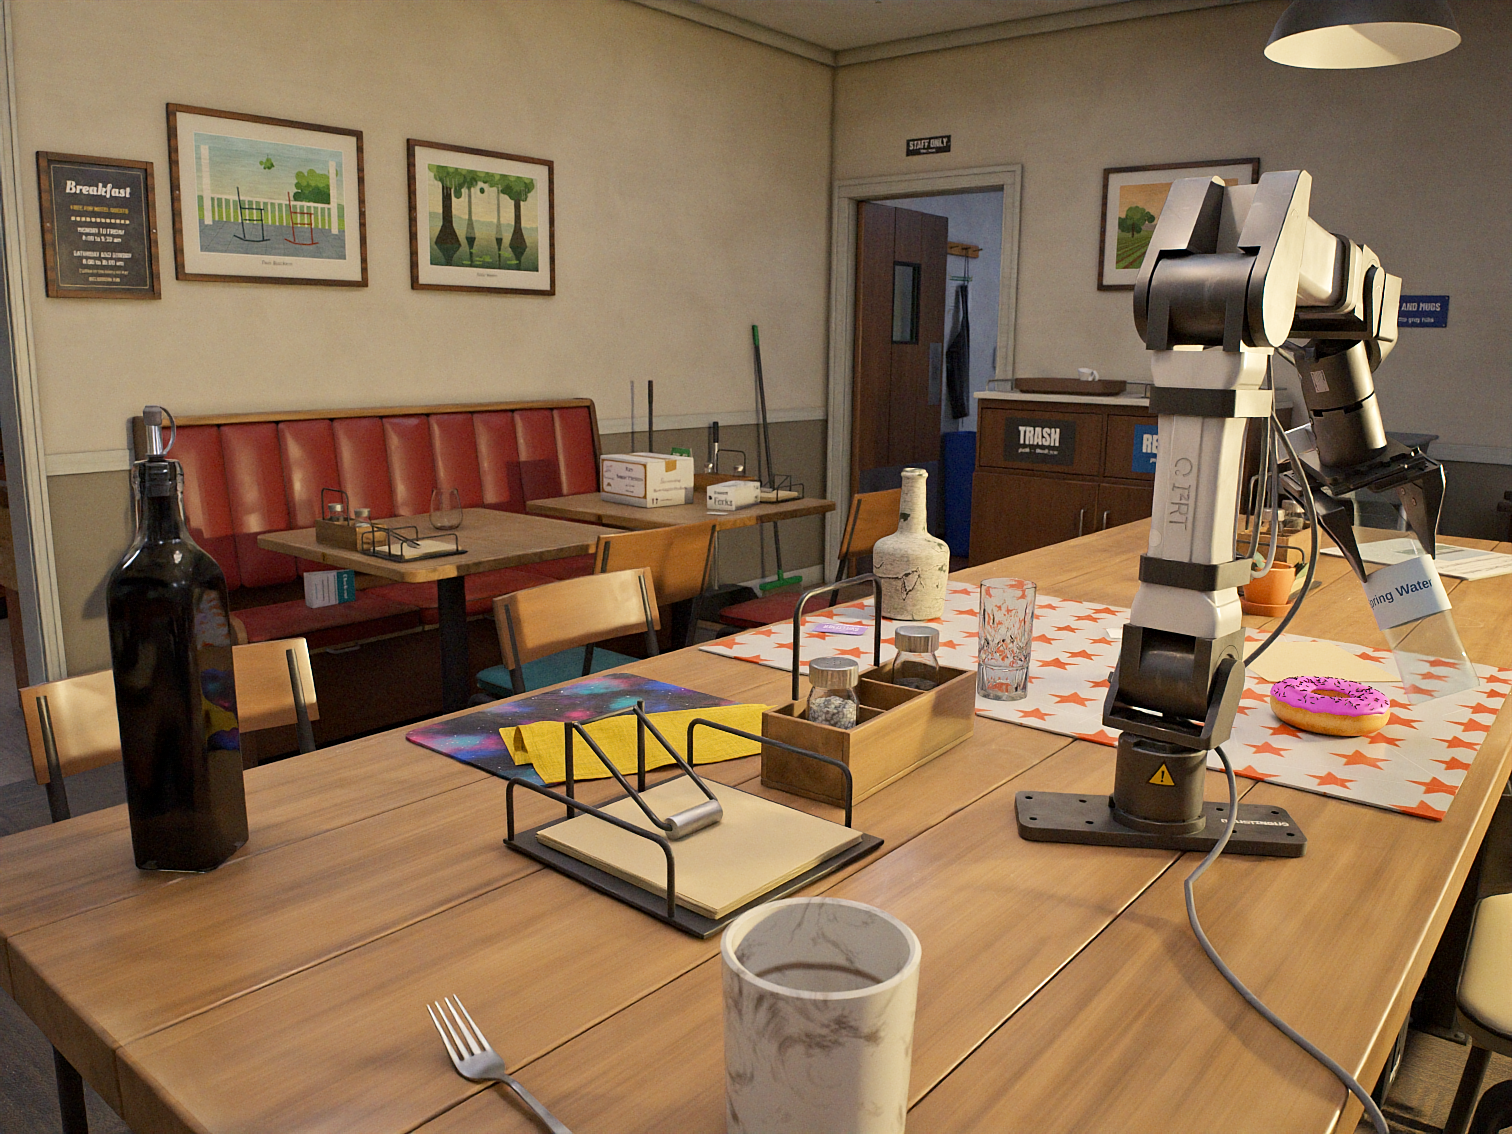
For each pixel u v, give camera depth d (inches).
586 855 29.65
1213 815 32.54
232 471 138.40
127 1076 21.26
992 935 26.64
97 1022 22.40
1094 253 198.78
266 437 141.51
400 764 37.09
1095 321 200.50
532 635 67.30
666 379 202.61
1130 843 31.38
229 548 137.76
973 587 65.30
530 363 178.81
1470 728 41.12
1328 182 173.04
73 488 129.43
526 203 173.33
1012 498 191.47
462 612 124.56
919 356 252.78
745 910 27.27
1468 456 166.01
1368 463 38.43
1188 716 31.50
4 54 116.89
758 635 53.88
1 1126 70.77
